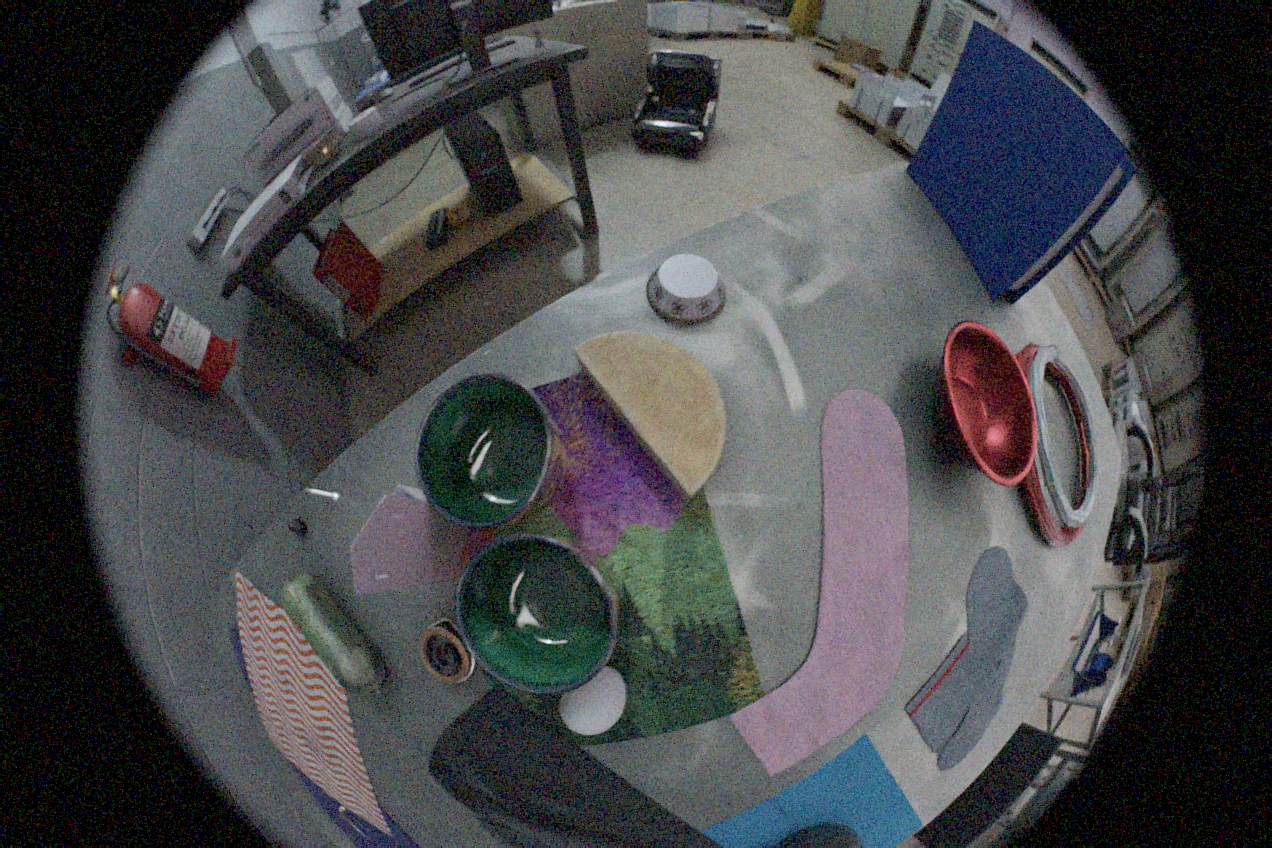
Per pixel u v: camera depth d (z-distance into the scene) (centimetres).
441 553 21.0
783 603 21.9
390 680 20.0
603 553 23.7
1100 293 142.6
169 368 24.7
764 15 411.2
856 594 21.4
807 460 25.1
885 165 165.5
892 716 17.2
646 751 18.5
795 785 16.0
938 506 23.0
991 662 15.4
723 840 14.0
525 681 15.3
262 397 70.3
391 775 15.7
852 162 163.5
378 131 54.8
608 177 156.5
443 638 21.7
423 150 192.9
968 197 27.5
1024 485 21.6
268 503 58.6
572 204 150.4
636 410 23.7
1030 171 14.6
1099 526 17.4
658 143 156.7
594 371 24.7
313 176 53.4
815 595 21.9
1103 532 16.8
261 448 63.5
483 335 128.9
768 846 13.0
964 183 27.0
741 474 25.1
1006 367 22.3
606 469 25.6
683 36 253.5
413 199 167.5
